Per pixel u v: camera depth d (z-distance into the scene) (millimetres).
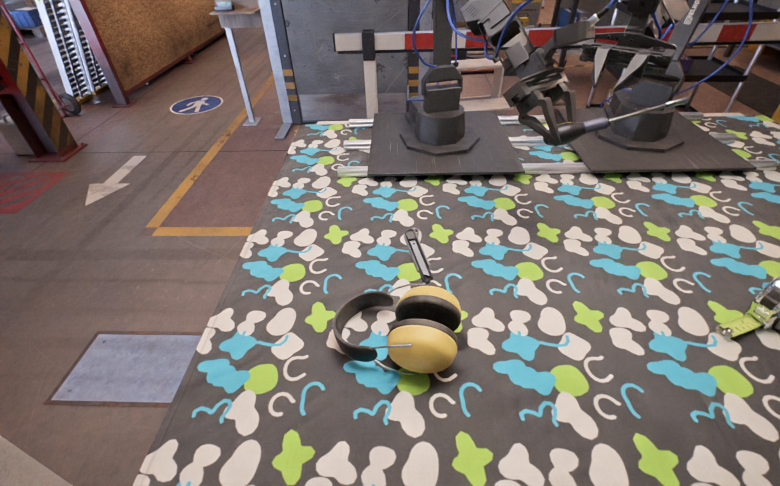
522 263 730
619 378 546
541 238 784
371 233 814
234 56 3095
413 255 745
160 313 1783
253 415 522
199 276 1962
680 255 733
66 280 1970
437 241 787
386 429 502
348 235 811
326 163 1052
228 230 2247
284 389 549
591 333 605
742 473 450
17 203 2542
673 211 839
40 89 2831
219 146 3096
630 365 561
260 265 749
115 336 1690
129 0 3890
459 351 588
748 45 4764
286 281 713
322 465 471
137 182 2702
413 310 573
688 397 522
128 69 3876
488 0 675
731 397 520
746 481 444
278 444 492
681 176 945
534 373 556
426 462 470
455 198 903
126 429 1376
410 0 2772
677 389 531
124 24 3820
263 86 4186
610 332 605
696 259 723
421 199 905
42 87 2847
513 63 655
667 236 776
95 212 2434
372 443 489
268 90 4084
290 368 575
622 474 453
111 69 3652
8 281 1978
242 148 3057
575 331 609
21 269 2045
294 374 567
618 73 2566
